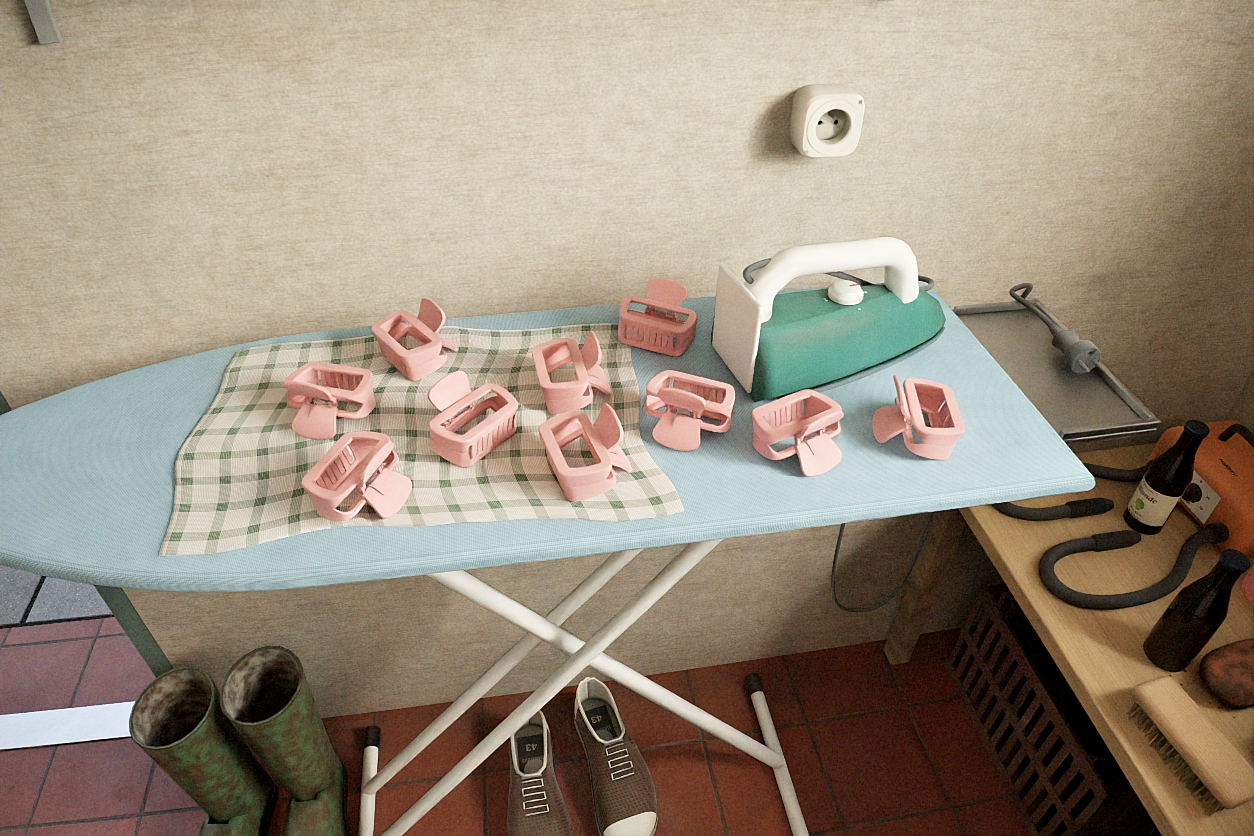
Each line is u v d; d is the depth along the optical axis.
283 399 0.814
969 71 0.887
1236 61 0.926
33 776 1.380
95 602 1.677
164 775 1.392
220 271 0.896
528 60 0.807
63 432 0.775
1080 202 1.024
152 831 1.315
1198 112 0.964
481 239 0.925
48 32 0.704
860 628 1.585
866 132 0.916
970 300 1.099
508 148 0.862
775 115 0.886
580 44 0.805
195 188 0.831
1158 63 0.914
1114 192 1.022
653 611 1.435
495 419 0.734
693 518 0.693
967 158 0.958
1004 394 0.827
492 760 1.428
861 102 0.850
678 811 1.360
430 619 1.349
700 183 0.925
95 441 0.765
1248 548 1.101
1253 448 1.182
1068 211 1.030
